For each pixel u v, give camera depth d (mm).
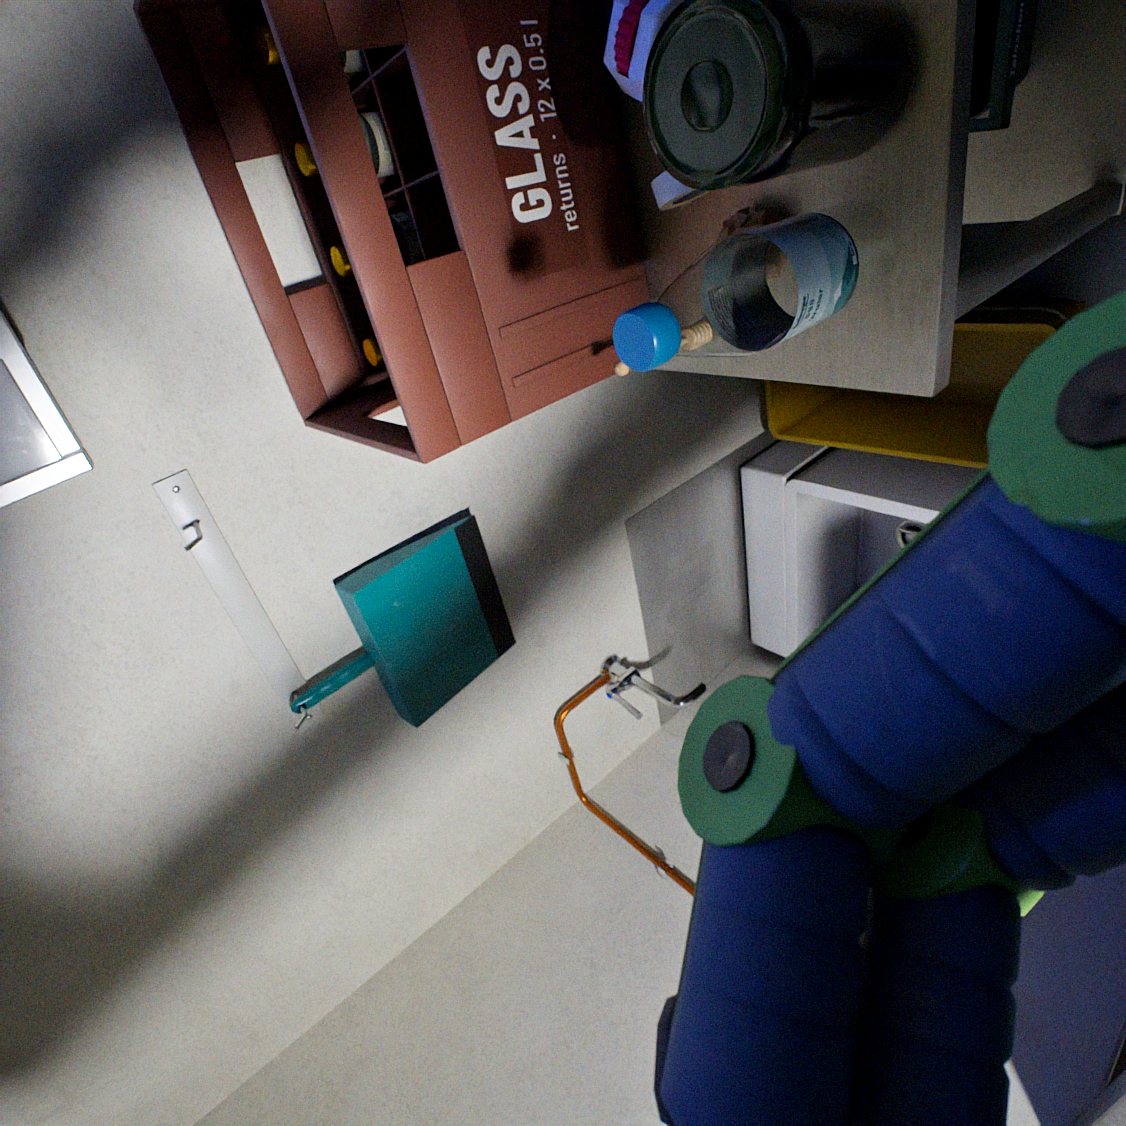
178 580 685
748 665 1542
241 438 686
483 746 1084
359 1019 1012
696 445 1219
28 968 685
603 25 441
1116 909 889
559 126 444
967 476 1091
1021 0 553
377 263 391
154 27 478
